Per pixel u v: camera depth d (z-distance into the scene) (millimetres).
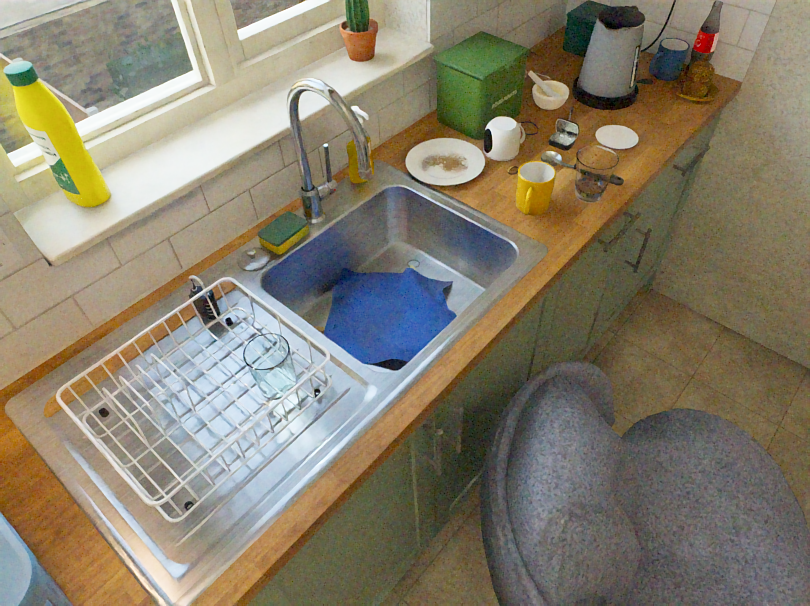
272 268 1228
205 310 1116
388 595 1639
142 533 862
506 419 1202
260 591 891
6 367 1027
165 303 1159
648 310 2315
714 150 1881
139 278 1151
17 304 987
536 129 1552
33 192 1064
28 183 1050
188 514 884
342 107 1004
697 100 1604
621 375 2114
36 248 966
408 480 1205
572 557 1013
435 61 1534
